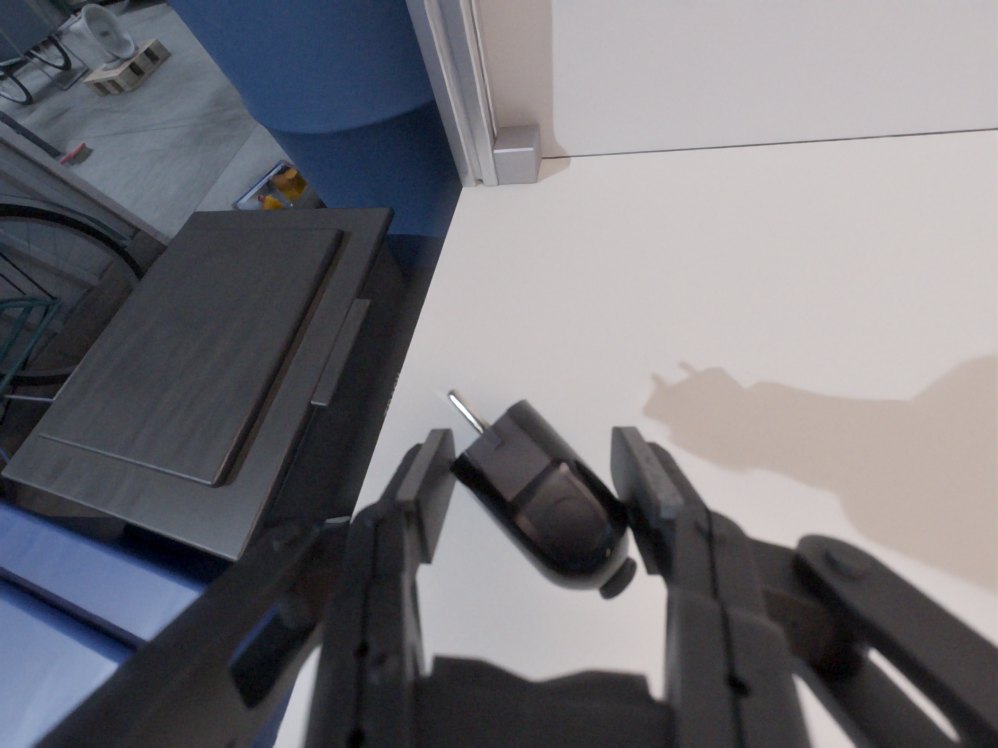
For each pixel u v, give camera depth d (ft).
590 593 0.594
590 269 0.882
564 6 0.763
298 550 0.222
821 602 0.179
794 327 0.709
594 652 0.560
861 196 0.802
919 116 0.808
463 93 0.859
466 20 0.728
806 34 0.723
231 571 0.211
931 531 0.534
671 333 0.761
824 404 0.638
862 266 0.732
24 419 4.543
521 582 0.623
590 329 0.809
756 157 0.918
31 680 0.902
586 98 0.921
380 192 1.826
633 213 0.929
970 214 0.729
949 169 0.782
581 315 0.831
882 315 0.682
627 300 0.821
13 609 1.003
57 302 3.868
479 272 0.961
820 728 0.475
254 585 0.200
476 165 1.074
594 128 0.988
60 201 4.639
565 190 1.023
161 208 6.477
